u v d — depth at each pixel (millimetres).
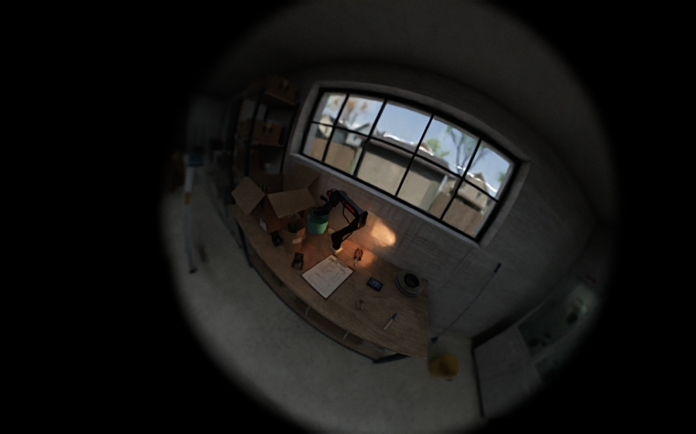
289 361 415
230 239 895
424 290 870
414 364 757
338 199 758
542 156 503
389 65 609
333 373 494
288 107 885
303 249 729
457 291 964
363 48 480
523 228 681
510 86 339
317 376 417
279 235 701
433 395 440
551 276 646
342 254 880
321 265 696
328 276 652
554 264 619
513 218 693
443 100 622
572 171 396
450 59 398
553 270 630
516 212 676
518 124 511
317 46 440
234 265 733
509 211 692
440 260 924
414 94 672
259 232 606
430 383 564
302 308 722
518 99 377
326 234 989
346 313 503
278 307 760
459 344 1044
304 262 649
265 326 536
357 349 690
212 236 697
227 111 1455
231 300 472
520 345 474
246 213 446
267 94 527
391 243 988
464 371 675
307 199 825
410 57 495
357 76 684
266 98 624
